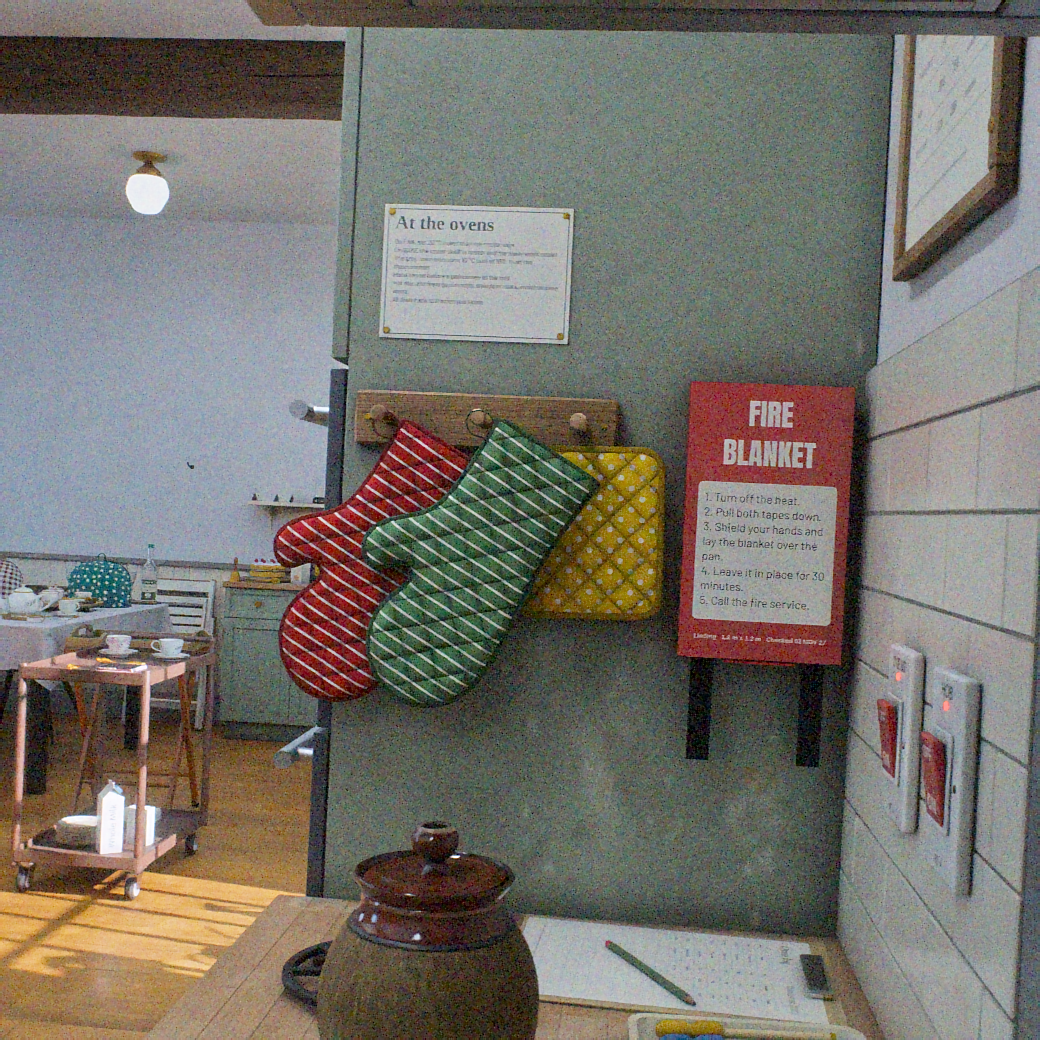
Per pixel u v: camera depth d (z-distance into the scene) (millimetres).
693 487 1305
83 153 5953
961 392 928
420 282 1374
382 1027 866
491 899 907
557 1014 1100
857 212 1332
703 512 1305
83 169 6252
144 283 7334
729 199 1344
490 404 1353
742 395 1300
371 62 1379
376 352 1381
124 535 7359
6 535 7426
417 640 1284
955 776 846
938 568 973
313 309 7243
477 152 1369
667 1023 1046
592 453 1319
